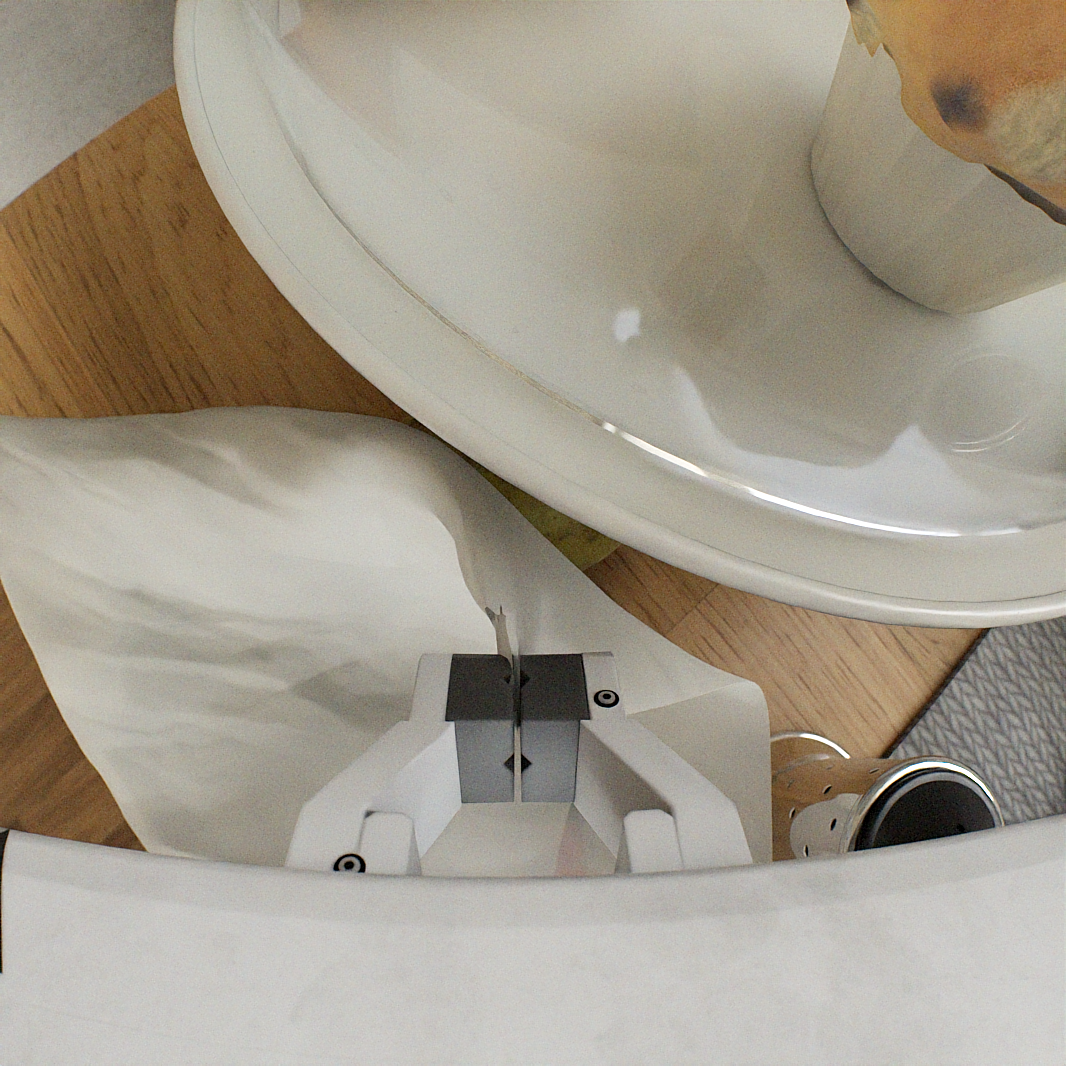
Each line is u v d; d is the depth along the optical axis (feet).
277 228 0.307
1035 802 0.624
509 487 0.506
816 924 0.169
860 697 0.652
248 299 0.691
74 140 1.781
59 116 1.666
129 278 0.690
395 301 0.316
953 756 0.629
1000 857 0.179
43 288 0.684
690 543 0.279
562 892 0.189
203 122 0.306
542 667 0.328
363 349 0.285
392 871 0.221
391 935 0.174
